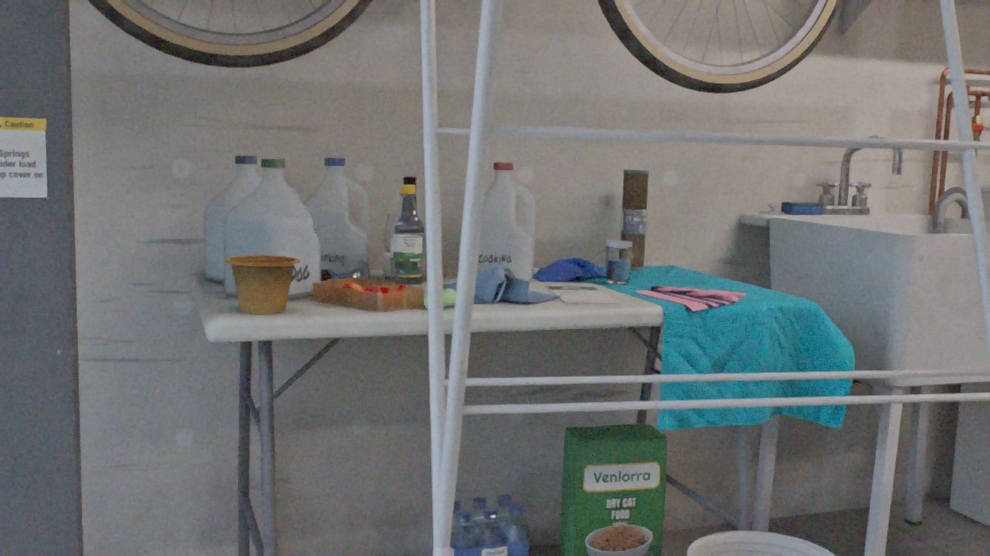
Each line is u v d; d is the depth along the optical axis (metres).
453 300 1.842
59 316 1.544
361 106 2.296
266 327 1.671
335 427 2.378
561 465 2.599
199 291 1.950
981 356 2.237
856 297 2.258
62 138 1.511
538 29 2.416
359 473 2.414
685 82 2.185
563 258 2.521
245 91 2.204
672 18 2.534
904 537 2.741
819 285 2.380
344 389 2.373
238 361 2.279
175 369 2.234
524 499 2.575
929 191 2.887
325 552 2.411
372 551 2.452
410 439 2.447
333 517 2.406
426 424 2.456
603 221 2.545
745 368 1.998
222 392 2.276
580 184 2.509
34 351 1.538
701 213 2.640
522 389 2.531
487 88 0.700
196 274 2.171
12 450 1.547
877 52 2.761
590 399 2.602
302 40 1.890
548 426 2.571
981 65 2.890
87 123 2.104
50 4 1.481
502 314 1.816
